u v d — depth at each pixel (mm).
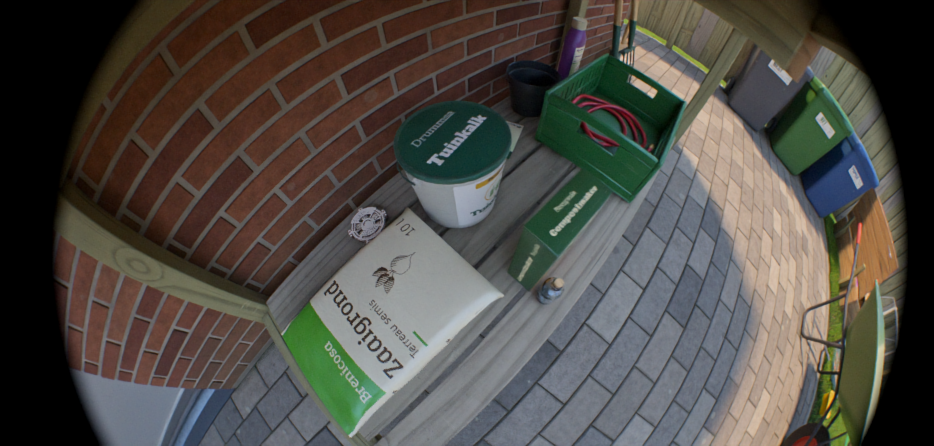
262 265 496
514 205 591
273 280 551
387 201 593
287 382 623
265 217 432
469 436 597
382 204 590
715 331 685
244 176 337
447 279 449
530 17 588
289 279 519
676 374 641
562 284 421
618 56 842
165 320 272
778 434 445
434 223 572
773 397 537
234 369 555
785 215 906
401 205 589
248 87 243
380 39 370
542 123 598
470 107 446
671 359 661
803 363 562
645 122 712
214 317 413
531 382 655
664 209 865
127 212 137
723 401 580
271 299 499
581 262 542
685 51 1495
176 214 239
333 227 638
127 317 163
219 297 354
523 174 624
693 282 756
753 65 834
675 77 1326
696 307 722
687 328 696
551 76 638
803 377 528
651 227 834
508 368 463
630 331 702
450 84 609
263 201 411
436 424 421
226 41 158
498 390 448
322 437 567
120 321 143
